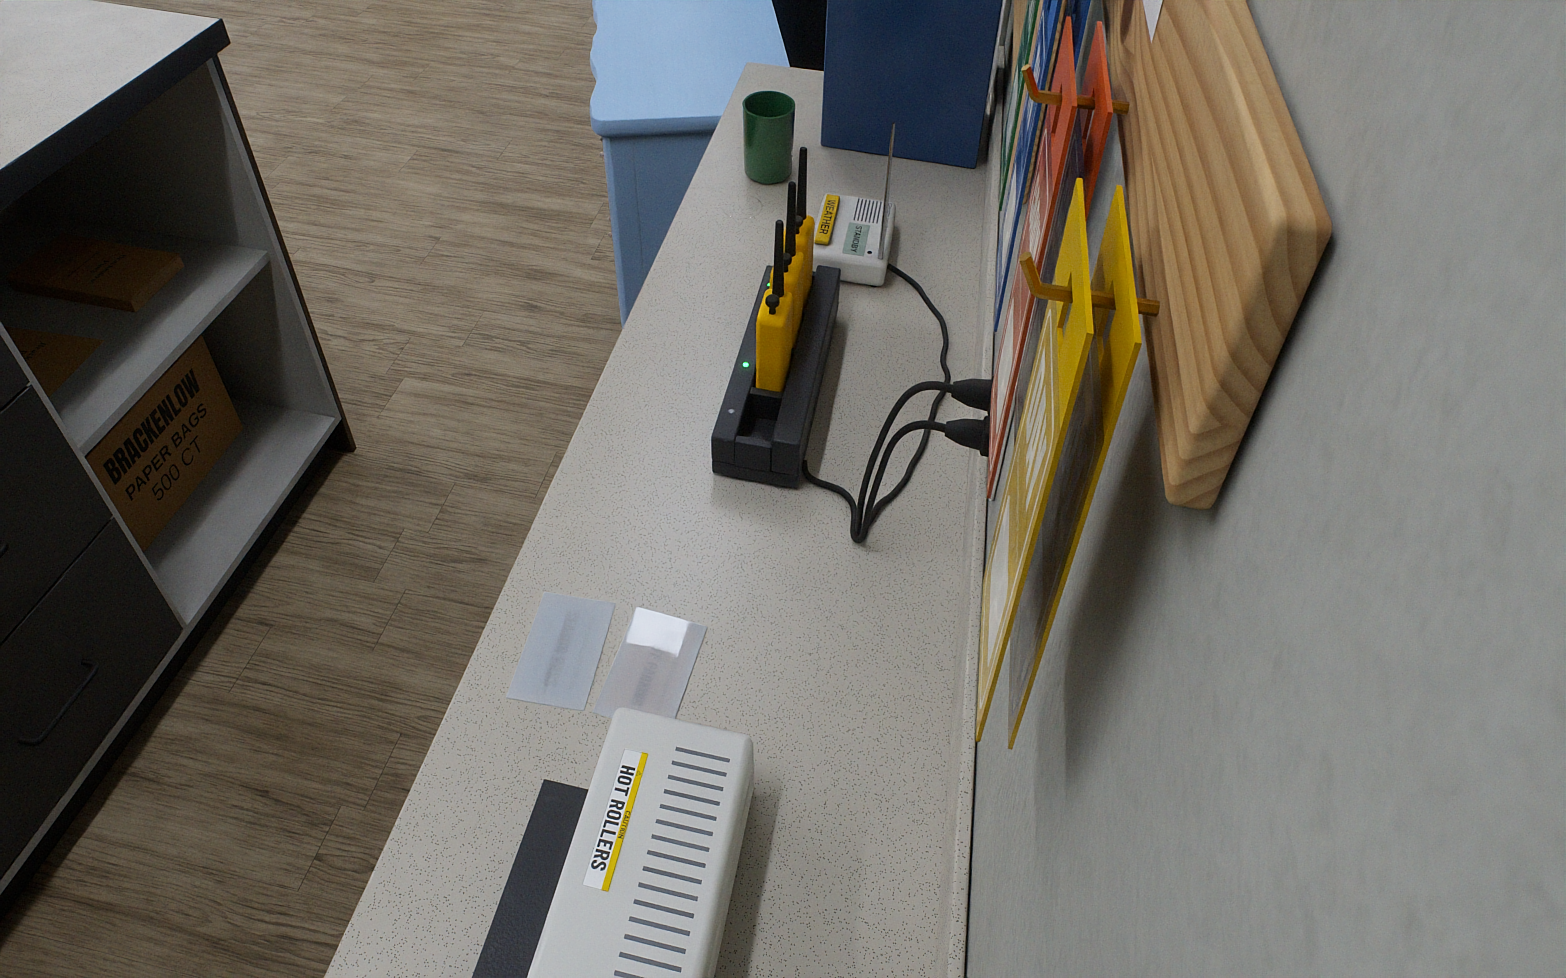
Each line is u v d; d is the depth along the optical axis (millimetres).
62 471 1533
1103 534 398
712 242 1313
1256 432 240
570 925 635
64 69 1561
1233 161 239
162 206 1955
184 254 1954
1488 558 141
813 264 1241
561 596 909
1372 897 160
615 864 662
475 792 778
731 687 849
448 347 2626
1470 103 163
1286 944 188
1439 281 165
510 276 2851
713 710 834
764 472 999
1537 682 128
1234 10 280
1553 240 137
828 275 1160
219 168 1862
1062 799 407
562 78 3728
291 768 1796
